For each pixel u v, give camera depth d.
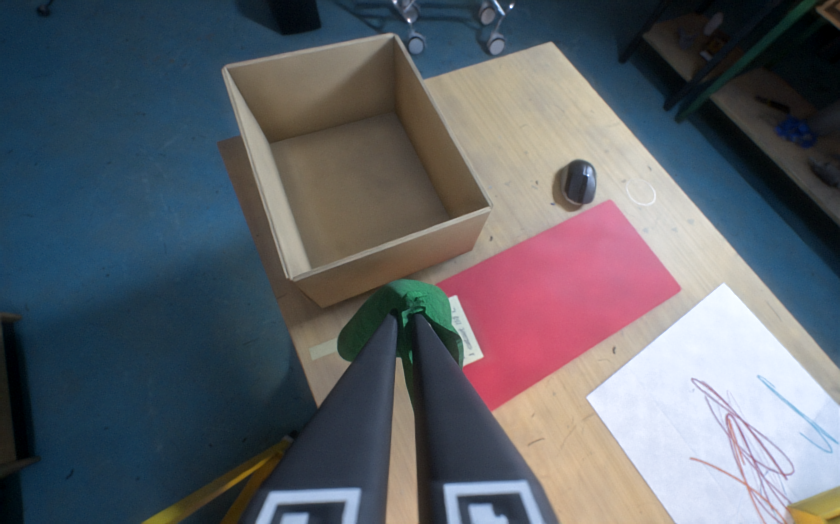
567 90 0.681
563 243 0.539
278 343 1.224
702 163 1.791
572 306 0.499
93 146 1.444
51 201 1.333
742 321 0.524
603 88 1.930
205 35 1.755
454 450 0.070
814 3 1.271
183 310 1.232
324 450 0.069
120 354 1.156
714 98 1.680
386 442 0.077
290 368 1.197
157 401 1.115
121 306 1.214
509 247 0.531
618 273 0.529
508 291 0.497
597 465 0.426
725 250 0.573
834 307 1.538
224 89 1.635
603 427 0.444
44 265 1.239
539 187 0.581
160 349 1.175
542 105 0.657
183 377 1.150
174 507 0.522
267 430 1.118
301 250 0.452
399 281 0.208
